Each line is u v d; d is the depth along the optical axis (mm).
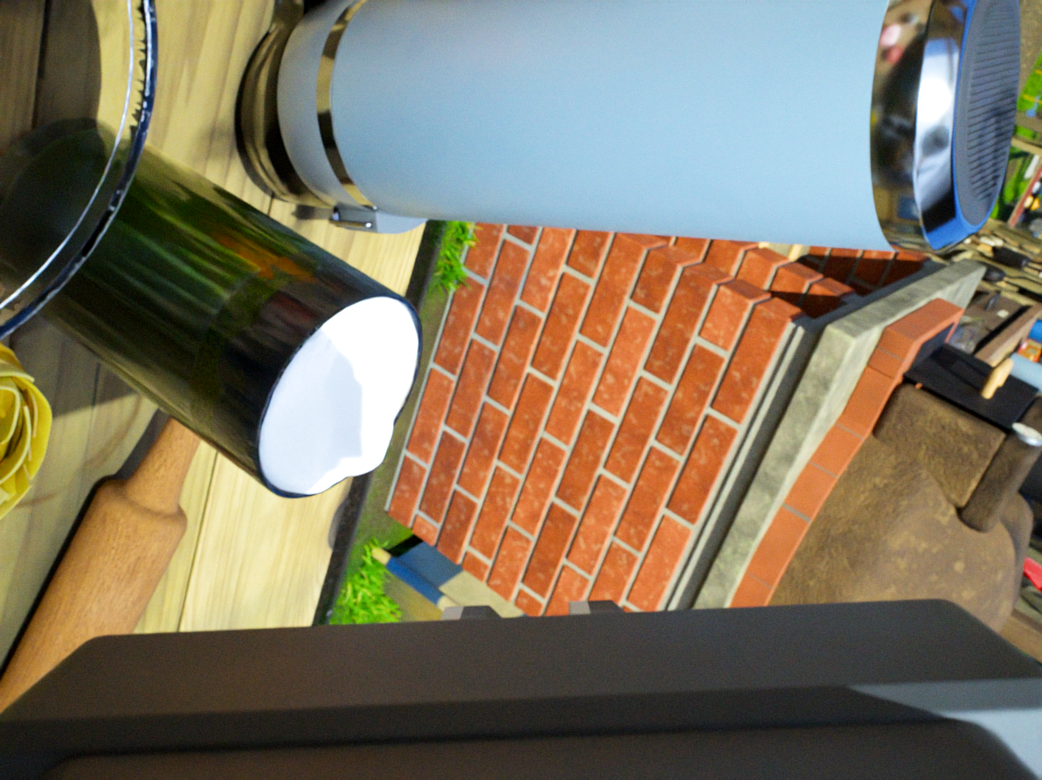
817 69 265
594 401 2108
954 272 2463
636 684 92
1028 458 1828
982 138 273
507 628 108
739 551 1973
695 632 104
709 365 1955
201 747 89
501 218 358
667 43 289
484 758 85
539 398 2177
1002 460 1847
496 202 346
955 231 277
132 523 415
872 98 258
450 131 335
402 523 2463
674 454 2037
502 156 328
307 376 283
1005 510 1963
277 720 90
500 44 321
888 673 92
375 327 287
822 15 266
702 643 101
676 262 1954
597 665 97
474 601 2492
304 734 89
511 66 318
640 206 315
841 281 2729
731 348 1928
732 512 1987
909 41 253
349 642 106
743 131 279
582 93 304
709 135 285
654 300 1989
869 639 100
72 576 419
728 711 89
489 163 333
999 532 1939
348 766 85
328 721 90
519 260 2137
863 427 1967
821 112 266
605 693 90
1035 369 3310
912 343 1891
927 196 264
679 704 89
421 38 340
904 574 1892
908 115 254
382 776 83
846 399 1961
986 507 1878
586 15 307
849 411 1979
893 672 92
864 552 1892
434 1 347
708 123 284
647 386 2035
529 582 2289
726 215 301
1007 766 80
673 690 90
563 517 2205
